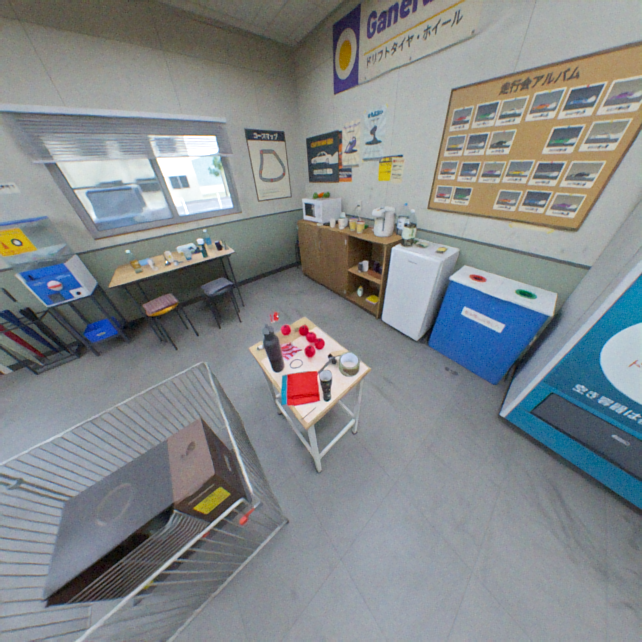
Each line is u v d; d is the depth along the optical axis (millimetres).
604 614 675
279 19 1763
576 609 691
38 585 771
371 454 1200
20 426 1348
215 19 1705
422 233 1927
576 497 961
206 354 1929
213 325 2304
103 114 1514
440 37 1237
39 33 1215
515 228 1356
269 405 1487
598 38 828
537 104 1049
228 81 1979
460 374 1643
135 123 1662
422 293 1674
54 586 518
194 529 782
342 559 850
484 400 1442
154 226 2130
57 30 1253
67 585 561
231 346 2012
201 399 1532
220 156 2284
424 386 1570
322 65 2015
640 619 656
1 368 1725
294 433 1318
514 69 1066
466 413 1372
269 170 2639
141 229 2071
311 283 3069
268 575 815
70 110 1400
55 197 1563
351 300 2576
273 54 2115
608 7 779
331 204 2462
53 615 711
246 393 1573
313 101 2301
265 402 1507
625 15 758
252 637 687
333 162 2436
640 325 676
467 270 1608
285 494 1052
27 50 1213
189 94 1837
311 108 2368
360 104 1878
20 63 1216
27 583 773
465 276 1518
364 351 1904
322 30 1855
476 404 1421
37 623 694
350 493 1048
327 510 993
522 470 1077
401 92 1568
